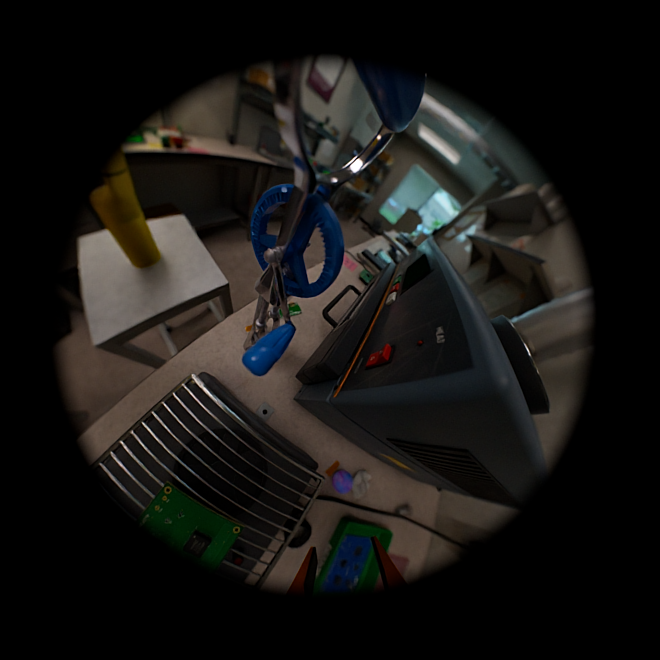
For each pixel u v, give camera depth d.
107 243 0.230
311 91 0.813
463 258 1.080
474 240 0.737
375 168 2.721
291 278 0.119
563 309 0.108
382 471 0.224
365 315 0.186
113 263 0.229
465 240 1.245
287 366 0.247
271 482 0.118
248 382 0.206
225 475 0.101
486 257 0.750
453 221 2.085
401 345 0.089
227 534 0.061
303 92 0.791
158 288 0.281
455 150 1.519
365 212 4.168
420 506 0.210
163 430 0.095
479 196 1.584
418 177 2.784
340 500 0.166
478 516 0.153
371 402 0.075
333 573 0.099
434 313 0.081
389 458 0.163
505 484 0.053
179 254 0.347
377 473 0.219
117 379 0.510
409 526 0.178
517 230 0.595
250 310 0.261
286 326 0.086
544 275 0.240
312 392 0.163
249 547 0.074
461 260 1.092
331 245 0.069
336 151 1.849
